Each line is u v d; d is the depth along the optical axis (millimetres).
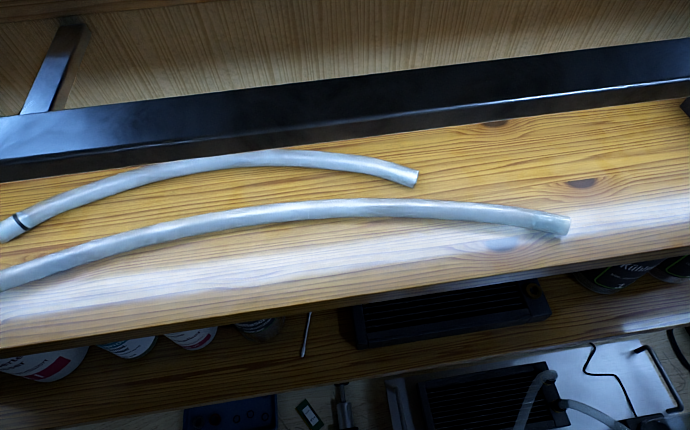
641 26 378
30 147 224
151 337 558
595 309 587
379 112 233
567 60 255
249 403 888
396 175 355
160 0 291
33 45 308
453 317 565
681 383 893
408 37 351
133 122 233
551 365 870
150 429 867
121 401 533
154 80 349
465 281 302
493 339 566
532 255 309
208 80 357
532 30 364
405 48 360
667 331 957
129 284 303
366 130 239
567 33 372
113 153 224
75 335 282
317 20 326
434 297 578
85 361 563
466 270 303
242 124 230
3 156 220
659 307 586
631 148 367
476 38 362
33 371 503
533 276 315
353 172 359
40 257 318
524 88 241
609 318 579
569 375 858
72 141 225
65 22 298
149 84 351
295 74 365
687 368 906
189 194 349
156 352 567
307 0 311
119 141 224
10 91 337
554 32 369
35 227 334
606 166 356
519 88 241
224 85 364
